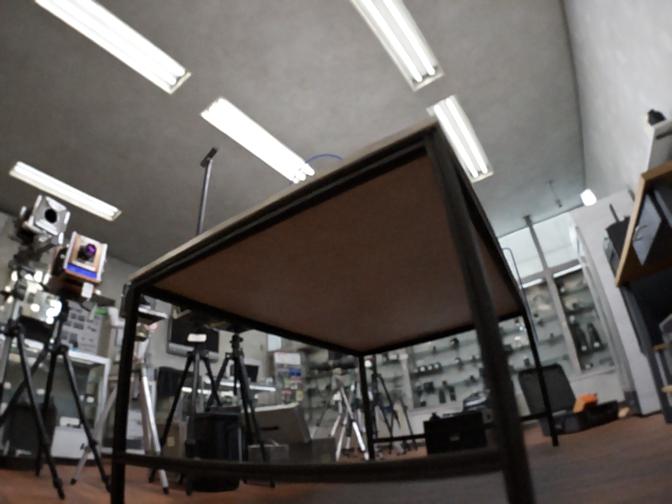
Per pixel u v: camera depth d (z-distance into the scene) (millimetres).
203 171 3302
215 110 2752
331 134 3051
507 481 453
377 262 1377
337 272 1425
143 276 1312
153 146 2943
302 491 1572
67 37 1933
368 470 588
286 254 1264
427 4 2058
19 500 876
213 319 2202
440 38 2283
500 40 2287
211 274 1358
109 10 1848
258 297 1593
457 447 2178
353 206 1045
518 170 3628
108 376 3055
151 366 4117
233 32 2143
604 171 2881
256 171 3382
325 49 2329
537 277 4146
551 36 2232
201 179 3398
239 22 2086
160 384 4081
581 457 1216
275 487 1742
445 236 1242
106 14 1945
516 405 513
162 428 2121
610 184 2842
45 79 2163
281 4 2011
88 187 3283
